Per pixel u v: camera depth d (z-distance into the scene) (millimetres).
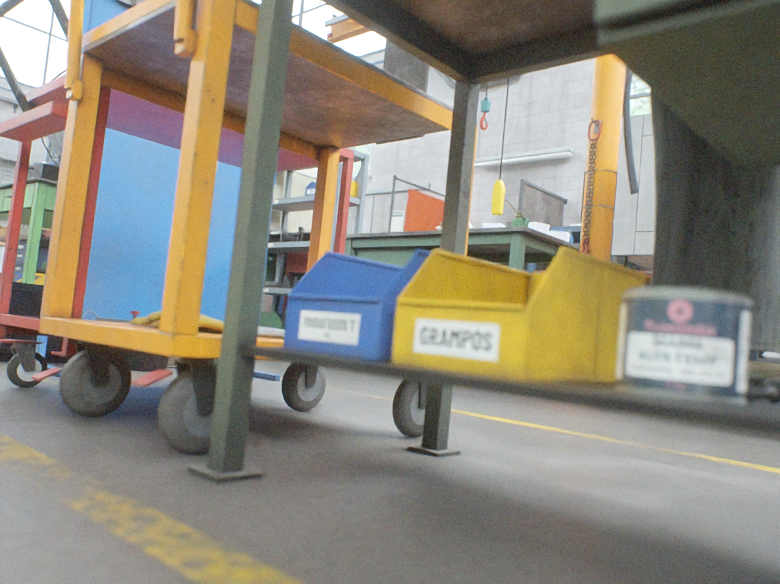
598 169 3628
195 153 1056
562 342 809
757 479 1442
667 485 1270
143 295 2514
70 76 1371
